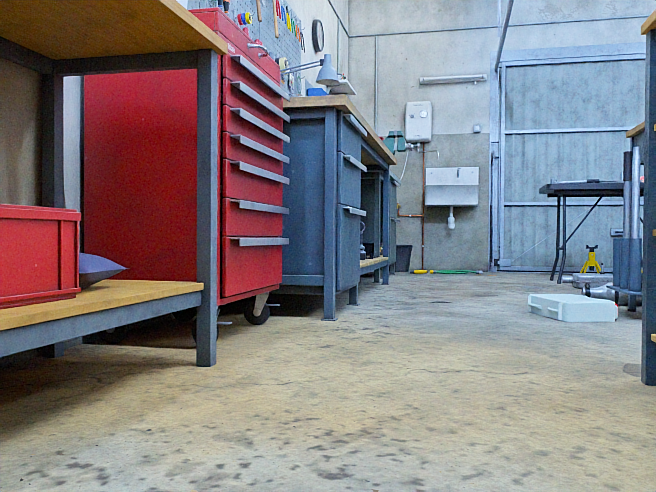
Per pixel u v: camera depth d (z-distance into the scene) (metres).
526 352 1.753
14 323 0.879
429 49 5.977
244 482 0.814
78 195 1.815
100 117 1.796
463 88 5.908
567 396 1.267
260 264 2.036
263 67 2.104
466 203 5.568
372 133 3.064
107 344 1.840
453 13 5.920
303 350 1.762
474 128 5.849
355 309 2.768
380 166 4.246
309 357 1.661
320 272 2.438
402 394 1.275
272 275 2.169
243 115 1.767
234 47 1.832
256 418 1.101
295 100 2.379
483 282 4.494
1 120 1.507
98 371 1.474
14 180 1.553
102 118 1.795
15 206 0.982
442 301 3.139
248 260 1.919
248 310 2.248
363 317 2.494
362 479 0.827
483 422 1.085
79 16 1.303
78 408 1.158
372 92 6.109
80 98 1.820
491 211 5.795
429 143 5.990
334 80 3.456
